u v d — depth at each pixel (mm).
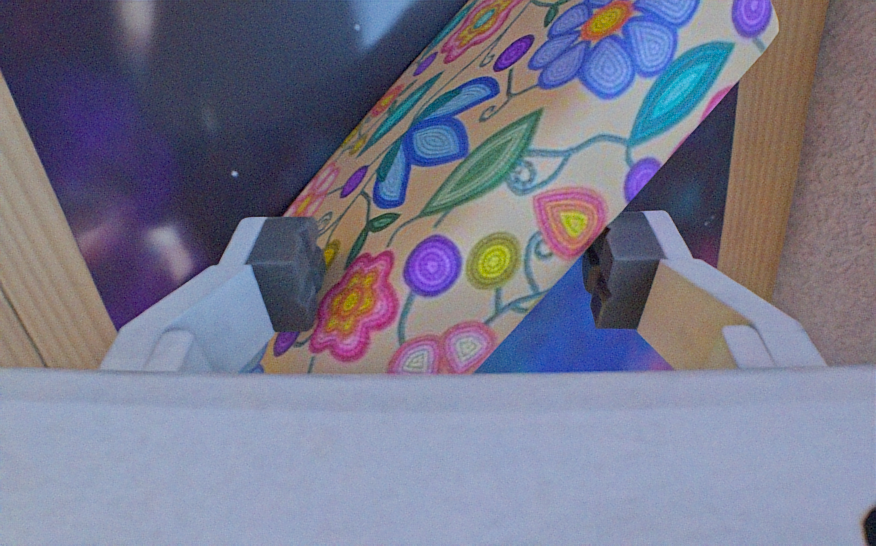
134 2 133
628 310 94
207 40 143
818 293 260
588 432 51
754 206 247
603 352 252
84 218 153
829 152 234
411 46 163
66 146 142
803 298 271
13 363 165
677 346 88
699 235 240
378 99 167
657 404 53
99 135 144
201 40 143
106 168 149
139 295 169
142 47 138
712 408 52
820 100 231
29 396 58
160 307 80
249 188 166
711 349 80
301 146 166
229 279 86
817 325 266
